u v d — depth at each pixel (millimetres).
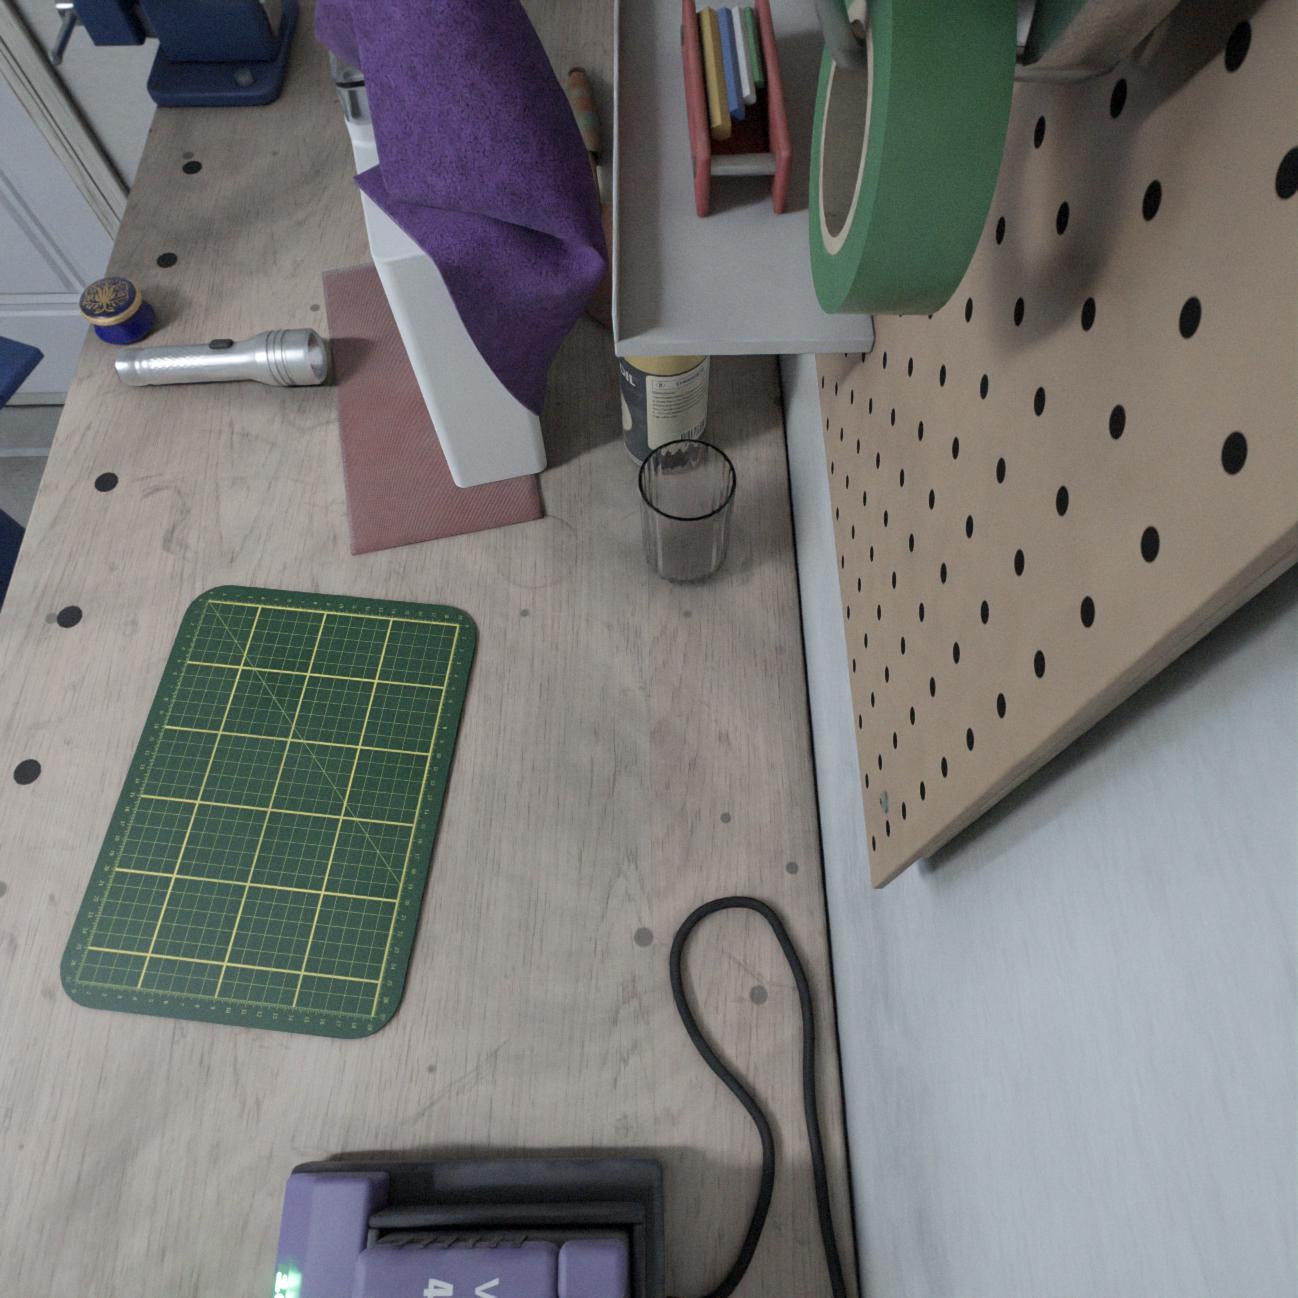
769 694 662
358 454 748
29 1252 527
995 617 229
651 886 608
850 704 523
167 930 596
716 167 361
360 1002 577
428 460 744
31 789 638
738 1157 543
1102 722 225
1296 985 157
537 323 591
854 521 391
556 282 554
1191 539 144
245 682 666
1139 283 158
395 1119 553
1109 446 170
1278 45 122
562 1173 516
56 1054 569
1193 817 187
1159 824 200
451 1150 546
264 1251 526
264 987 581
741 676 668
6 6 1072
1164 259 150
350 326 803
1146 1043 207
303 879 608
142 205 868
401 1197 512
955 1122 345
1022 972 278
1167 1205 199
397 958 588
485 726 654
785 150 348
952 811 265
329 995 579
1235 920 174
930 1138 378
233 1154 546
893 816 333
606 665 672
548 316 588
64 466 748
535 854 617
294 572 706
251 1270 522
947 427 264
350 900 603
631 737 650
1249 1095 170
